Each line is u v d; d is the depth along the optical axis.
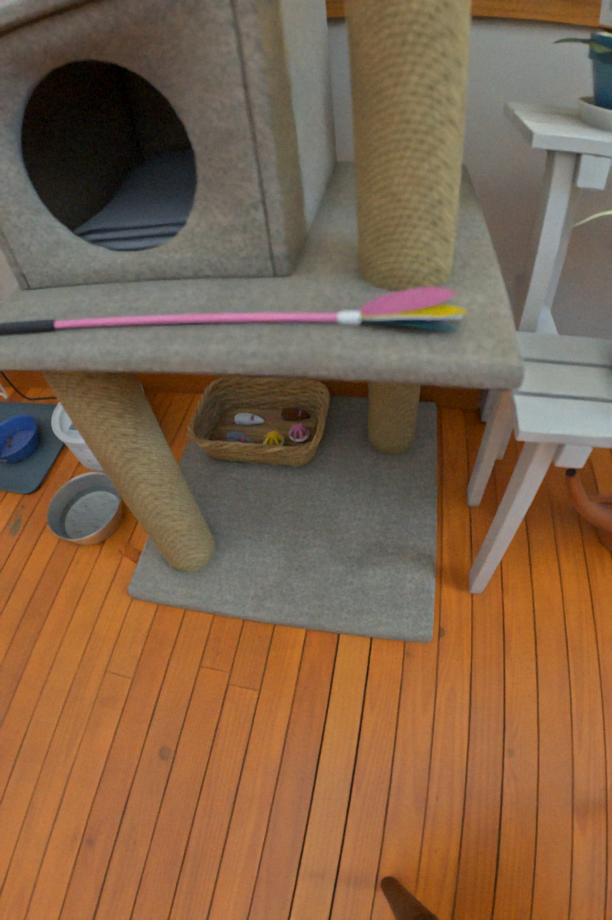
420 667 0.646
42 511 0.909
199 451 0.932
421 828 0.500
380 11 0.213
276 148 0.310
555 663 0.617
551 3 0.406
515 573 0.722
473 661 0.640
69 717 0.634
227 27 0.244
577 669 0.605
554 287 0.584
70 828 0.522
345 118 0.593
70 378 0.432
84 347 0.357
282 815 0.530
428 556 0.732
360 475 0.852
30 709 0.643
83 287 0.429
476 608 0.694
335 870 0.476
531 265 0.470
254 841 0.509
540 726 0.562
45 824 0.525
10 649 0.713
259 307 0.363
